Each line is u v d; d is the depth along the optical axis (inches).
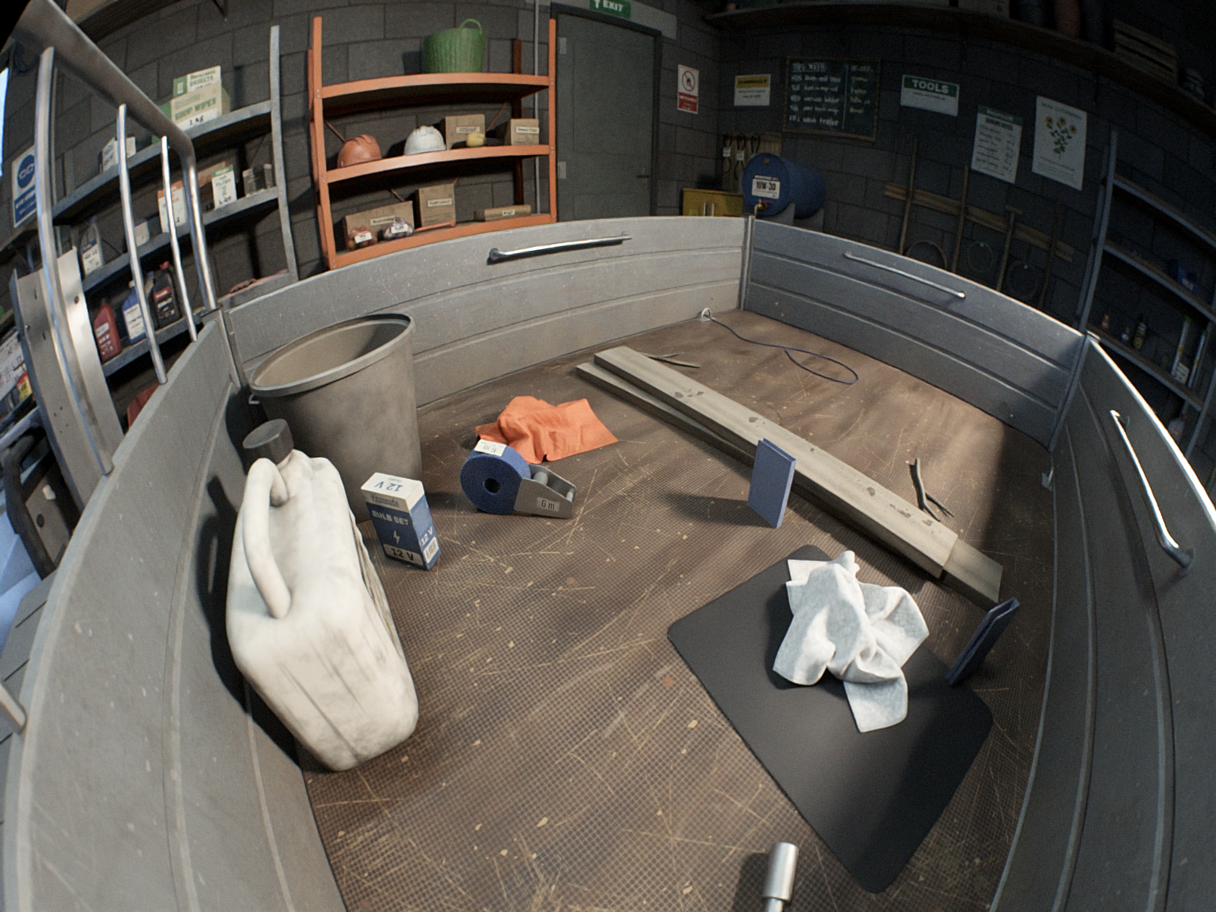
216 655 9.60
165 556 8.09
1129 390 15.39
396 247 63.37
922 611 19.89
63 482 15.16
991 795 11.89
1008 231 68.39
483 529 24.38
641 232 45.39
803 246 52.24
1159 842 2.93
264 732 10.86
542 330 42.33
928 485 28.90
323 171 48.37
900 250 92.03
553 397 37.64
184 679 6.99
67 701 2.26
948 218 80.60
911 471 30.30
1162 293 41.40
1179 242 32.89
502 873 11.26
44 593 6.48
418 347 34.00
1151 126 27.10
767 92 101.21
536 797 13.50
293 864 7.83
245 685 11.13
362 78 53.75
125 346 36.62
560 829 12.67
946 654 17.67
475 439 32.06
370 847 11.01
